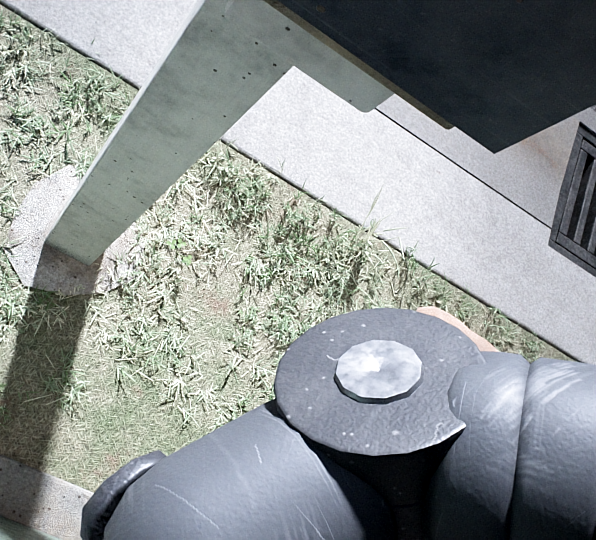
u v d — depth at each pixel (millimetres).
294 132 1573
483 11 265
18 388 1235
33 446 1227
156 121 774
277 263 1466
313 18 299
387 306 1582
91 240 1186
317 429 63
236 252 1466
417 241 1617
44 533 1136
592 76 274
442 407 63
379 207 1631
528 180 1879
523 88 292
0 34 1337
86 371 1290
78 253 1272
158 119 769
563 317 1815
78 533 1185
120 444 1290
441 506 61
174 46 652
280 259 1493
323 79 364
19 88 1337
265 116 1548
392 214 1644
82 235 1181
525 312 1759
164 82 703
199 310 1406
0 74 1328
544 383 63
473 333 1584
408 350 69
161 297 1378
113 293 1339
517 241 1806
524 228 1829
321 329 74
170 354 1354
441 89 309
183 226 1427
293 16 317
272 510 59
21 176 1308
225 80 664
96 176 955
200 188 1459
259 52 612
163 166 860
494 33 272
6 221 1281
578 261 1906
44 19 1370
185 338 1382
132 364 1328
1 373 1228
